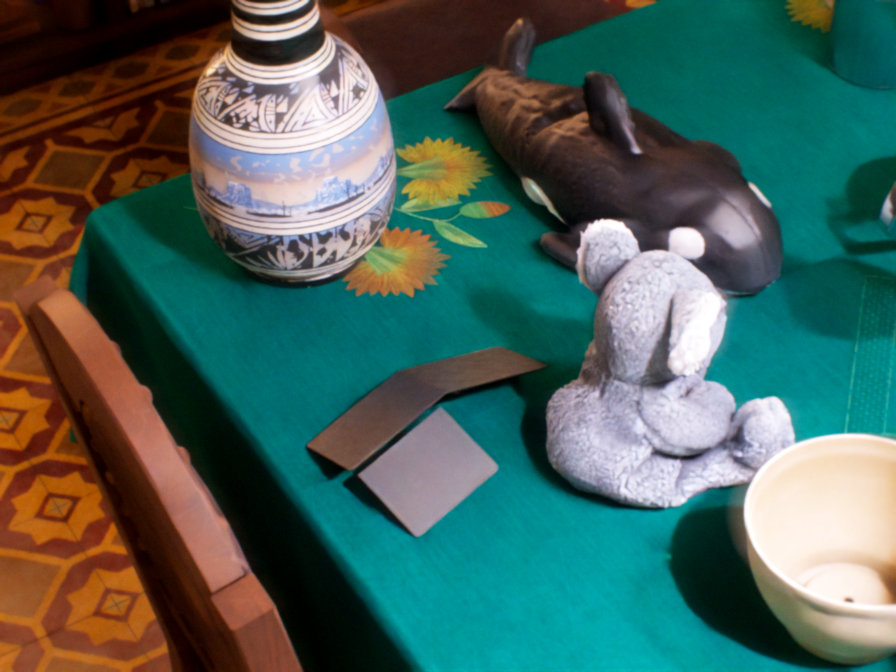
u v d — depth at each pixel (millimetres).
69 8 3236
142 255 1751
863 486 1421
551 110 1750
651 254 1436
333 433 1553
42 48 3235
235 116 1584
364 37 2498
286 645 1268
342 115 1593
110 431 1334
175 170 3086
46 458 2618
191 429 1737
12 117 3212
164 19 3323
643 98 1901
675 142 1731
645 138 1710
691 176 1657
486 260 1727
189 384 1667
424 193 1803
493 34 2494
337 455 1523
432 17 2530
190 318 1684
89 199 3039
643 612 1422
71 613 2414
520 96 1789
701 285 1433
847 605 1283
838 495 1426
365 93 1615
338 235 1643
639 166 1672
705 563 1455
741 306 1668
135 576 2455
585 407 1479
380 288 1705
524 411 1583
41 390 2718
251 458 1579
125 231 1778
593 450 1472
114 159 3114
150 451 1256
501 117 1788
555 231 1754
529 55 1891
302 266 1660
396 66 2441
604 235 1458
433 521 1489
